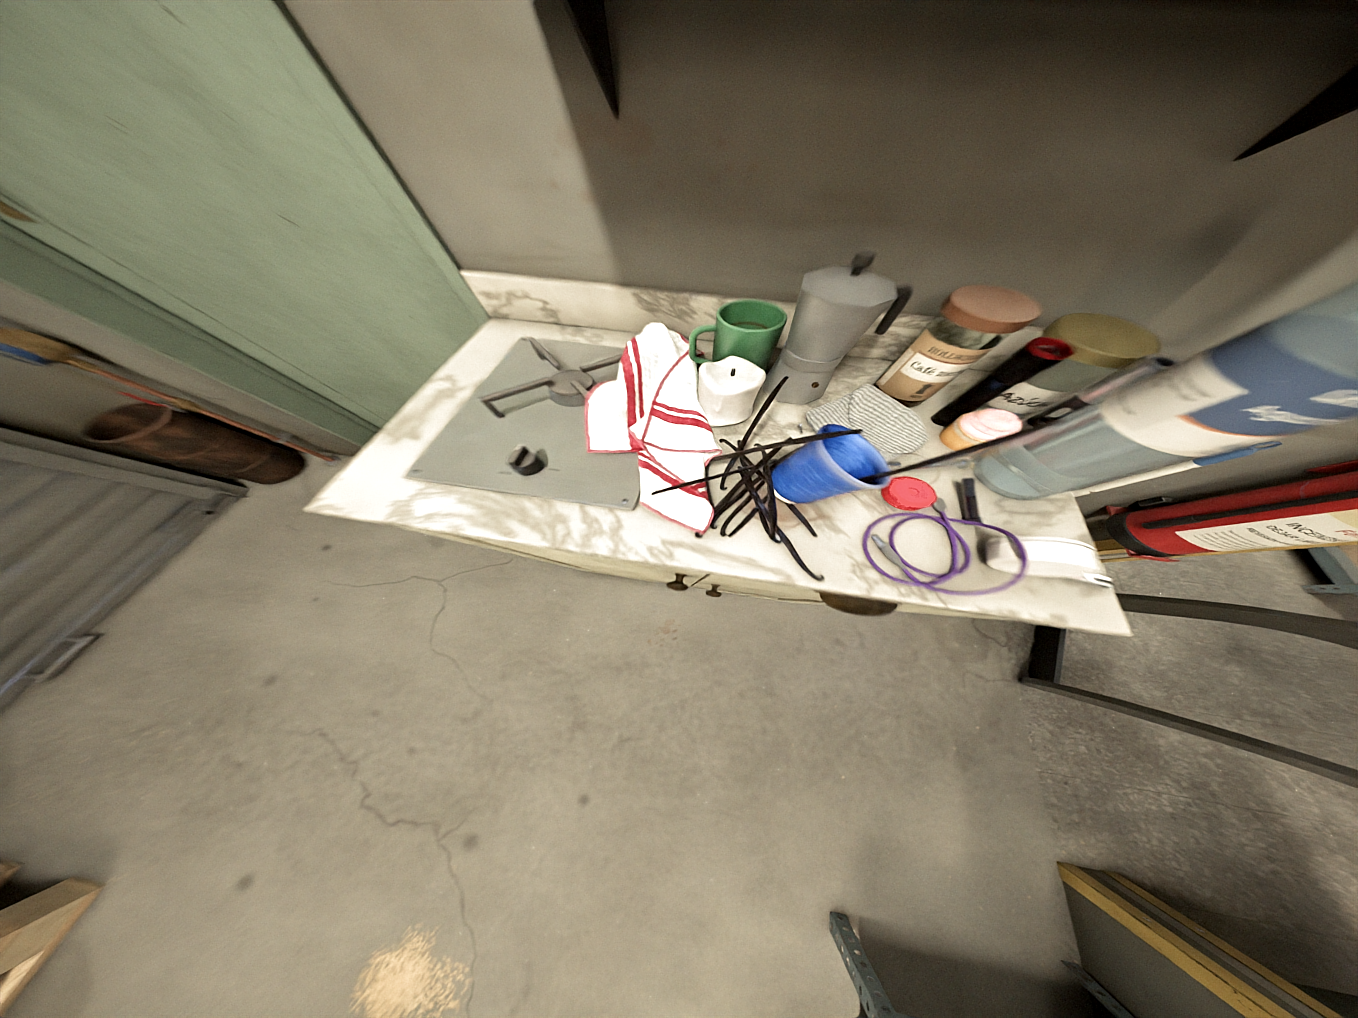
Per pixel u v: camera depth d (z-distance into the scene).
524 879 0.767
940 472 0.342
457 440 0.343
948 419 0.362
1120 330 0.281
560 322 0.456
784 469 0.276
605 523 0.305
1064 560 0.233
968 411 0.344
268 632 1.027
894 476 0.338
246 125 0.362
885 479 0.252
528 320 0.462
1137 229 0.272
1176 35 0.187
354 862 0.776
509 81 0.244
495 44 0.228
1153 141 0.226
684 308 0.403
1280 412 0.175
